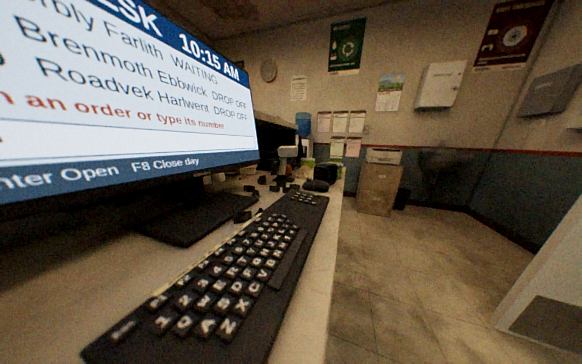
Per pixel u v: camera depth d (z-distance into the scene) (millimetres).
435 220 1875
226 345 120
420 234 1567
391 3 1711
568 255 578
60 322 142
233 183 609
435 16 1637
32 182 150
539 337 699
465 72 1699
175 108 269
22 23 142
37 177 152
